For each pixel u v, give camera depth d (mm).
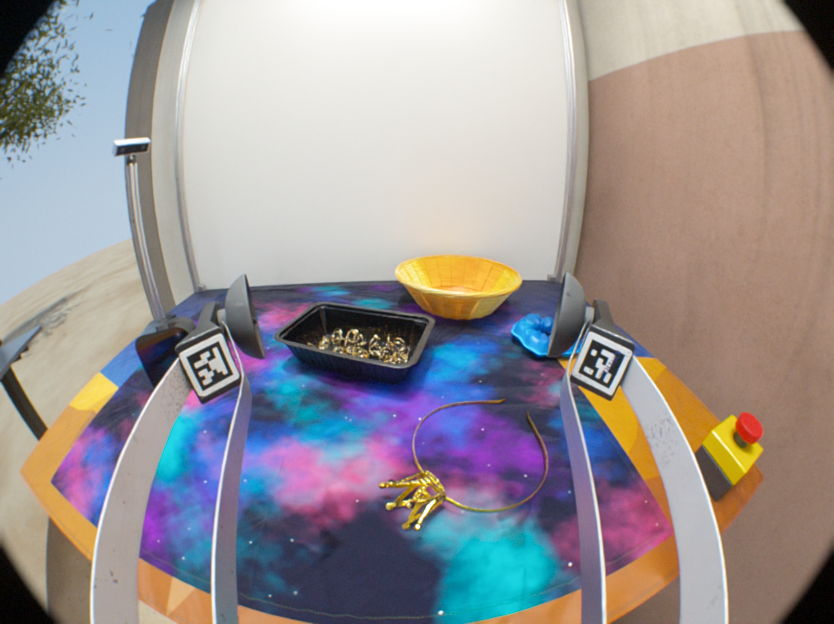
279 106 455
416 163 554
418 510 179
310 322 403
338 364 329
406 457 233
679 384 289
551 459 221
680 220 349
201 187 507
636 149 426
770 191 127
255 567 115
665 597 168
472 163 561
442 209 606
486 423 272
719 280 271
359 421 273
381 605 107
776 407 128
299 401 293
